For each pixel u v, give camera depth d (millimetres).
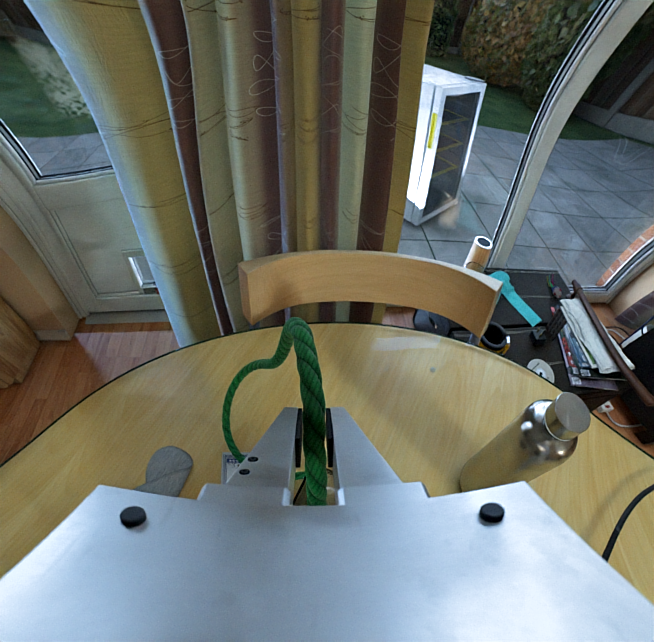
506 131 3450
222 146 771
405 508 73
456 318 697
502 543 57
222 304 1153
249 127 680
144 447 458
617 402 1290
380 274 716
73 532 59
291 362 558
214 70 613
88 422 474
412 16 522
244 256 968
